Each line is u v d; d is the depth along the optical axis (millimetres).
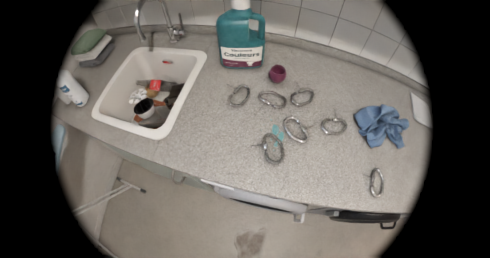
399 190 454
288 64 697
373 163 506
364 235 1111
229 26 515
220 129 574
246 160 528
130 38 840
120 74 715
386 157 512
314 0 530
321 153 531
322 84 651
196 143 554
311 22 619
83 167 991
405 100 622
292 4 574
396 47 541
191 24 775
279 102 615
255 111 601
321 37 665
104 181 1235
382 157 513
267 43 758
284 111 599
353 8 494
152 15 746
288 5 583
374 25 516
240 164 523
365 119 536
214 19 723
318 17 588
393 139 527
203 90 645
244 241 1167
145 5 689
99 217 1144
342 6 510
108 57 780
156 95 912
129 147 550
